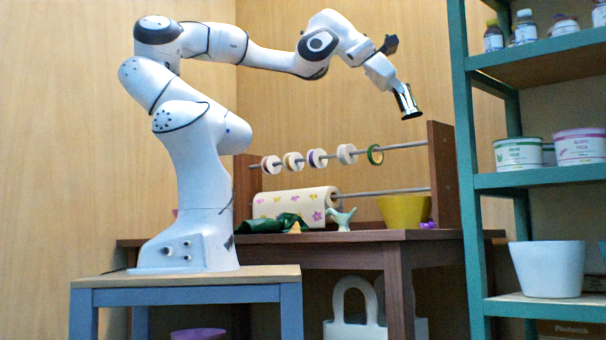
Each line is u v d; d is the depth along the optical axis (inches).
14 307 65.67
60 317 69.53
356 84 80.99
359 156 79.40
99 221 74.98
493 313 50.63
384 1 79.39
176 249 44.55
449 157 68.12
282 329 38.12
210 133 45.70
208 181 45.72
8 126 67.69
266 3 94.45
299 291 38.54
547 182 48.84
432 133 65.76
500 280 65.23
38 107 70.71
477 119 68.95
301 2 89.42
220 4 96.66
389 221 66.65
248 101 94.77
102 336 73.30
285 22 91.20
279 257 59.13
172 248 44.52
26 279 67.07
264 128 91.75
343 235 52.57
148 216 80.73
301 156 83.13
